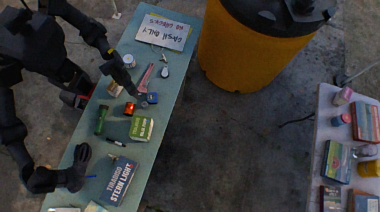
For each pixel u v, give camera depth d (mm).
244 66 1895
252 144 2244
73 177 1061
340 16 2986
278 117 2369
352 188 1440
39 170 904
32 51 925
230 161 2166
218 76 2249
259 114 2361
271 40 1548
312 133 2342
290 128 2339
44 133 2090
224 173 2122
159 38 1633
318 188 1423
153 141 1387
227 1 1453
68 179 1029
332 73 2632
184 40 1648
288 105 2428
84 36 1231
